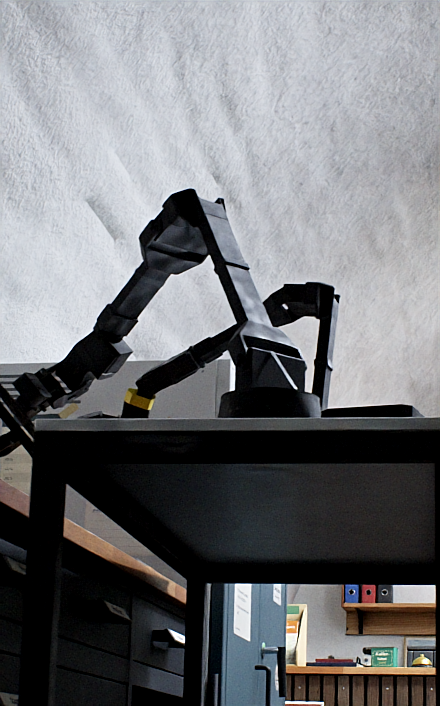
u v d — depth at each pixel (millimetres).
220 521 2294
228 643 3261
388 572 2718
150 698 3060
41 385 2215
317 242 5402
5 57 3148
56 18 3206
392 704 6293
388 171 5324
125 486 2038
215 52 3861
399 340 7054
